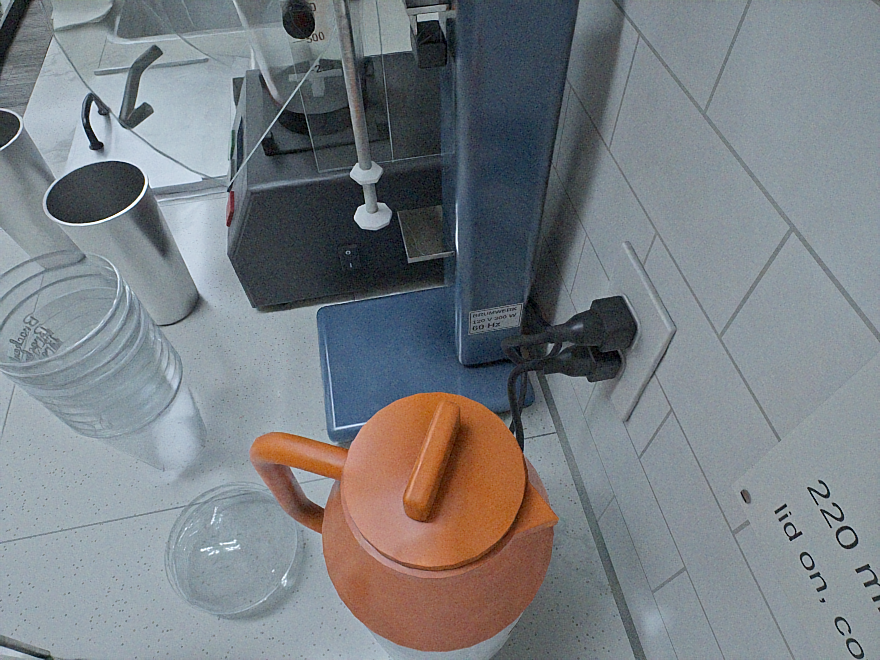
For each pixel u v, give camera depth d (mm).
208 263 731
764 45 223
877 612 212
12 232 666
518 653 476
